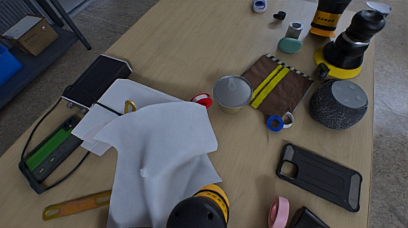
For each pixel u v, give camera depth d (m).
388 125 1.169
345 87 0.357
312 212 0.293
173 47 0.552
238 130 0.403
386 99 1.270
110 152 0.392
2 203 0.347
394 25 1.678
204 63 0.511
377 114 1.215
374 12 0.378
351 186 0.323
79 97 0.423
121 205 0.336
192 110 0.338
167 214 0.299
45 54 1.473
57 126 0.433
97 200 0.344
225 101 0.377
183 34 0.581
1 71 1.288
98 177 0.366
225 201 0.291
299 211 0.304
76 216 0.331
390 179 1.003
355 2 1.896
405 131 1.141
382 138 1.127
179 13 0.642
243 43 0.544
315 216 0.286
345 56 0.431
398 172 1.018
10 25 1.562
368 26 0.365
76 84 0.444
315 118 0.393
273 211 0.306
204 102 0.424
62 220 0.328
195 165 0.366
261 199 0.330
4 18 1.506
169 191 0.317
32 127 0.435
